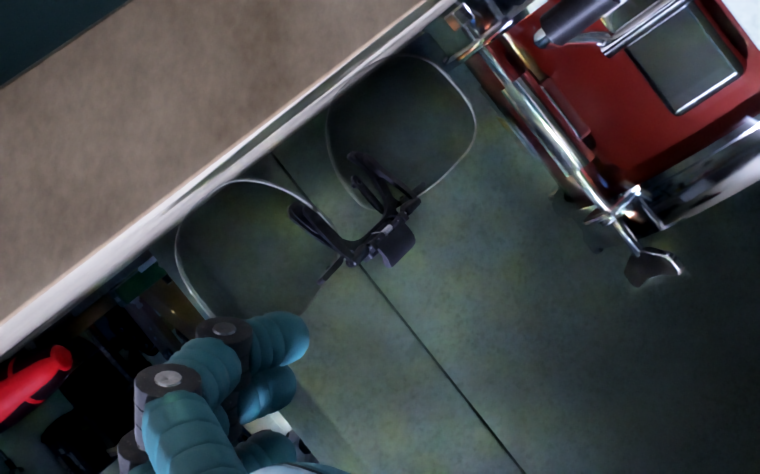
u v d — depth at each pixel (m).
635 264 0.587
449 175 0.798
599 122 0.573
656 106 0.551
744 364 0.849
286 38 0.244
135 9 0.234
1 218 0.218
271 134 0.356
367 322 0.759
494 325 0.789
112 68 0.230
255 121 0.238
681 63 0.525
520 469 0.779
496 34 0.566
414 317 0.770
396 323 0.765
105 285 2.038
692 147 0.552
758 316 0.861
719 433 0.831
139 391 0.264
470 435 0.768
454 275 0.785
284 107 0.241
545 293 0.806
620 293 0.825
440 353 0.772
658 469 0.810
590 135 0.581
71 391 3.729
